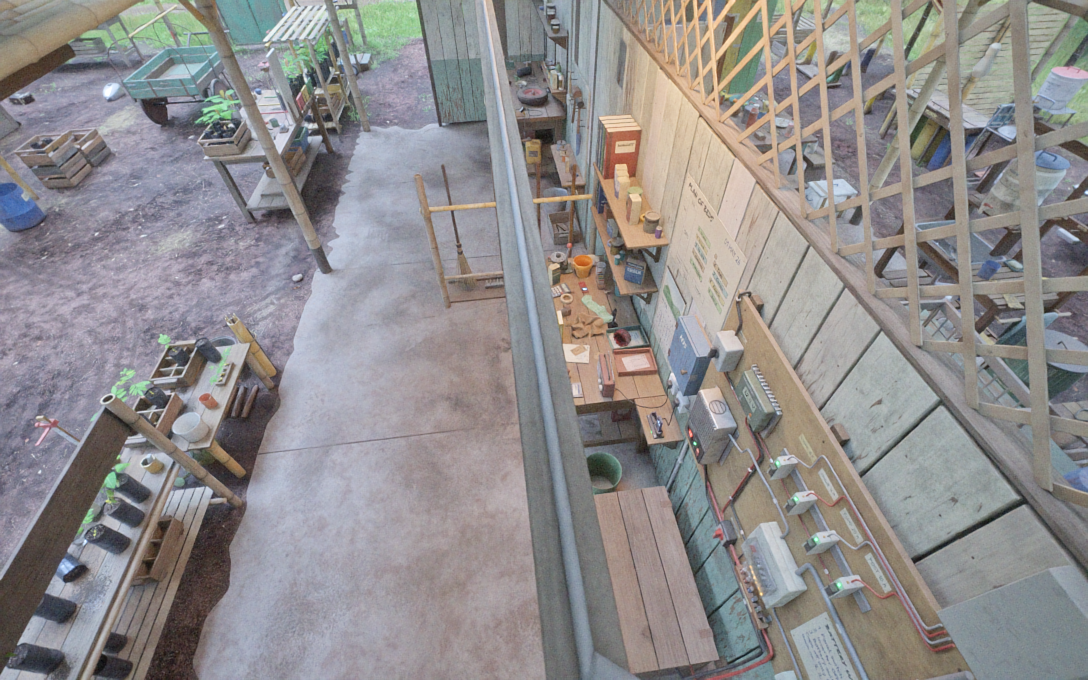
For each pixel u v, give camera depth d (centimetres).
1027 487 82.9
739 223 172.3
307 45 657.5
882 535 112.5
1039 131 321.8
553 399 40.6
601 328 310.3
